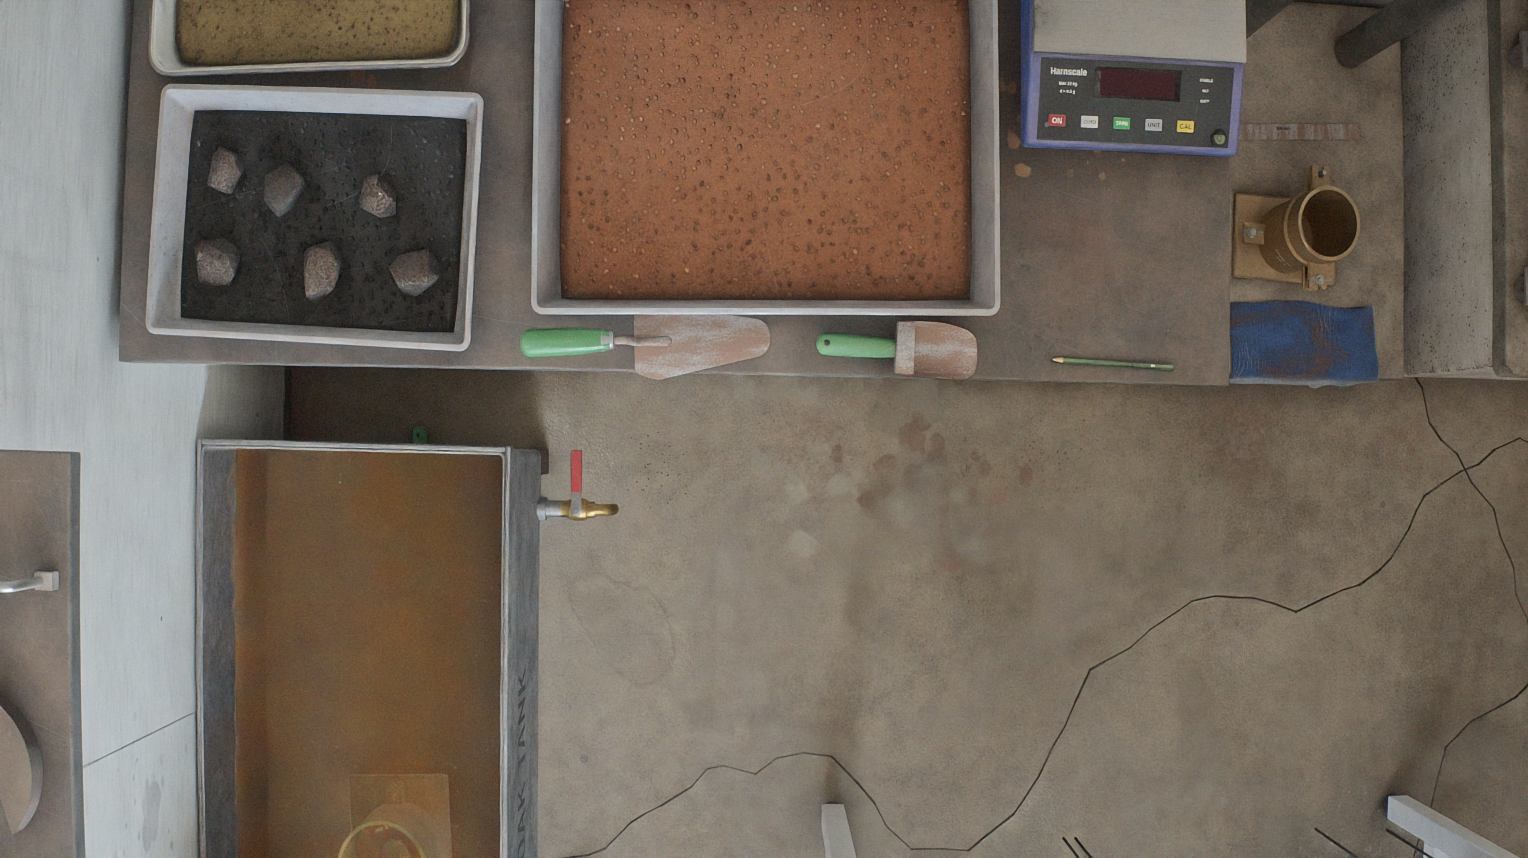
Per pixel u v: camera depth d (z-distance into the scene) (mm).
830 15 1768
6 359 1520
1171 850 2558
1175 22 1679
